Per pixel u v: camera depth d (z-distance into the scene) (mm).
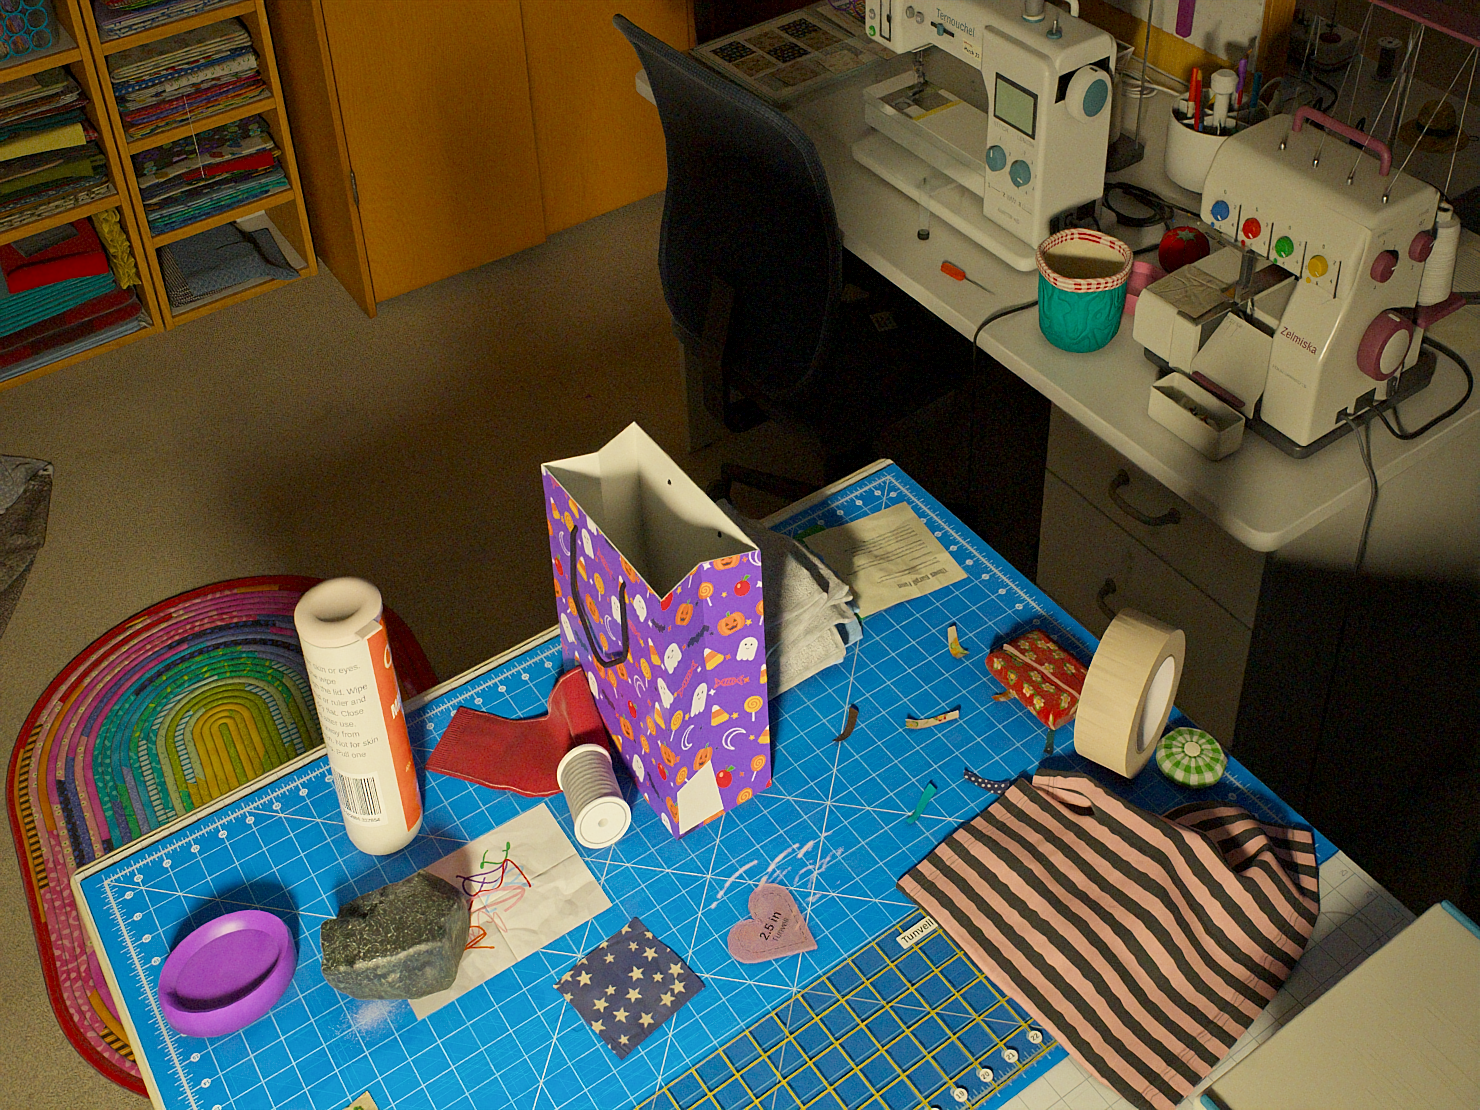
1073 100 2233
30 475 3407
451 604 3066
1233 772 1401
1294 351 1949
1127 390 2141
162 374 3687
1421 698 2462
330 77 3493
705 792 1373
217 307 3868
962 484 3261
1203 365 2081
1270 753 2242
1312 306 1933
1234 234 2013
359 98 3550
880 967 1271
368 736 1302
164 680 2938
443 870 1361
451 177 3759
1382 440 2038
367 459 3414
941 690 1490
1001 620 1555
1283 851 1330
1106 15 2908
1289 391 1976
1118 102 2564
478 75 3677
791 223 2470
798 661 1500
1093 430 2117
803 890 1330
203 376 3673
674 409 3495
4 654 3021
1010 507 3200
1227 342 2076
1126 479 2167
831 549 1637
